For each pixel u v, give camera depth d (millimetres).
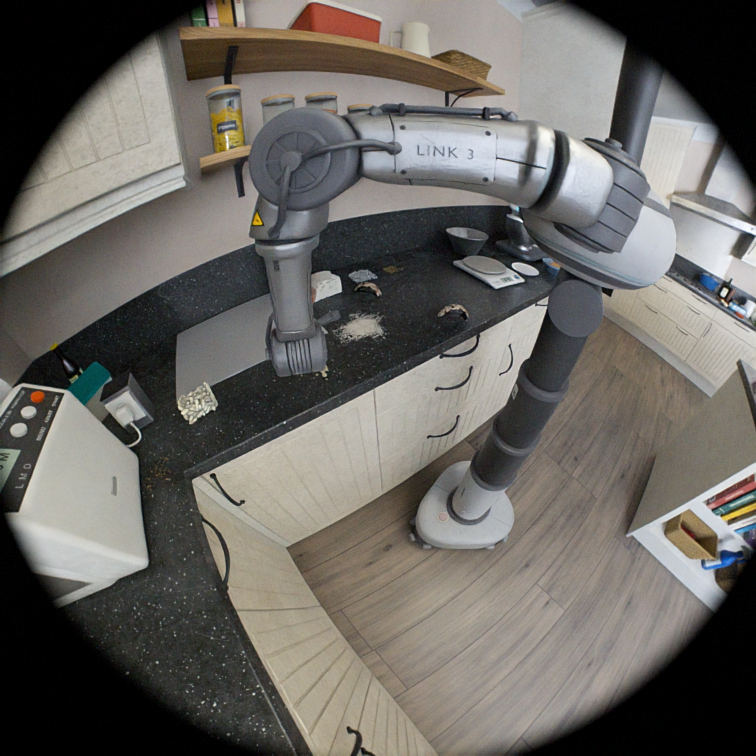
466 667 612
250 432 502
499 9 502
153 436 473
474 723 419
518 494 1237
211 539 402
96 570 180
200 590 259
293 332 279
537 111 897
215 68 326
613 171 110
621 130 162
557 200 137
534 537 1045
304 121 121
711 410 764
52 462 166
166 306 708
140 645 162
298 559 1022
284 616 434
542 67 692
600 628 600
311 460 687
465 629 753
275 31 265
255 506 656
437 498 1020
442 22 500
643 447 1298
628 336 2284
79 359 532
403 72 560
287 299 248
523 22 571
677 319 1679
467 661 633
